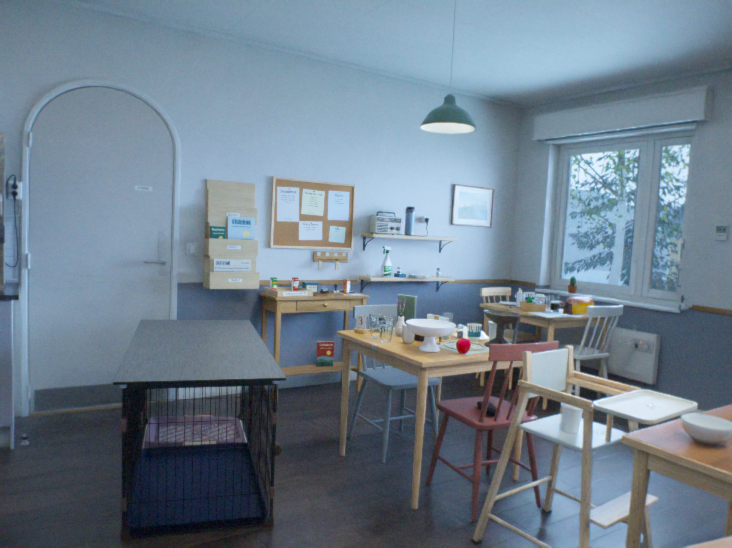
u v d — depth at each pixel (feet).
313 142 14.793
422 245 17.078
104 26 11.863
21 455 9.818
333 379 15.804
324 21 12.071
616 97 15.783
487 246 18.540
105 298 12.398
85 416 11.984
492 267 18.758
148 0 11.304
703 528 8.499
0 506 8.037
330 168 15.139
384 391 15.224
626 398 7.049
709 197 13.627
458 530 8.186
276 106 14.143
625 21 11.043
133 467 9.059
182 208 13.150
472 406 9.378
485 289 17.118
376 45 13.483
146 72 12.417
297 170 14.628
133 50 12.224
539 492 9.008
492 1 10.533
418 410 8.604
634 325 15.323
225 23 12.471
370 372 11.291
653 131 14.977
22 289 11.489
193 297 13.498
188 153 13.096
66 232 11.849
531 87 16.427
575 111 16.516
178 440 10.813
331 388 15.239
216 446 10.563
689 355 14.043
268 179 14.225
